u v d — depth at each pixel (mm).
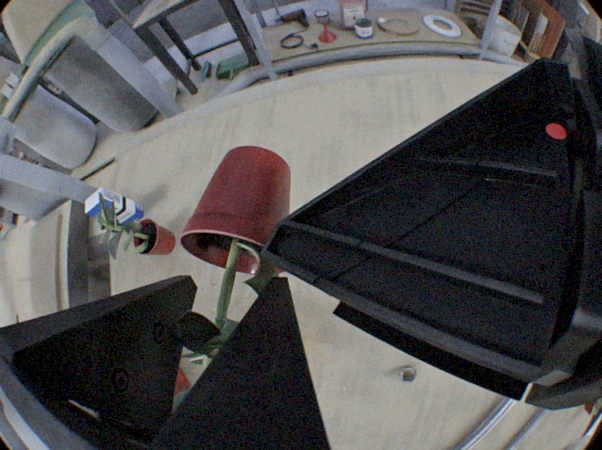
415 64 402
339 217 67
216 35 1856
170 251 388
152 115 1495
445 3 1243
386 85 382
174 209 409
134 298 69
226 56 1727
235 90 1502
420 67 399
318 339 320
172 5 887
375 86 386
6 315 593
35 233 545
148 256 401
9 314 573
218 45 1568
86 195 676
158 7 879
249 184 118
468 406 247
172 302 92
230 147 412
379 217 59
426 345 69
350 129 376
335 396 297
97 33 588
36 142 1066
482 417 233
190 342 95
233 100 459
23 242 576
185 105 1675
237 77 1489
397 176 62
